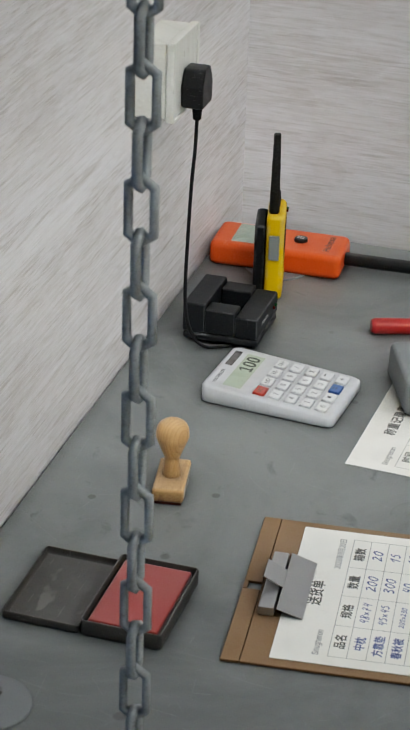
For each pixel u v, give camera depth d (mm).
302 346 2103
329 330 2140
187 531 1758
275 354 2083
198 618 1634
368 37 2308
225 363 2017
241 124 2387
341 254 2261
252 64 2368
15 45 1606
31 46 1642
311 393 1970
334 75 2342
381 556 1722
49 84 1701
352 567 1705
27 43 1632
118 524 1765
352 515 1791
